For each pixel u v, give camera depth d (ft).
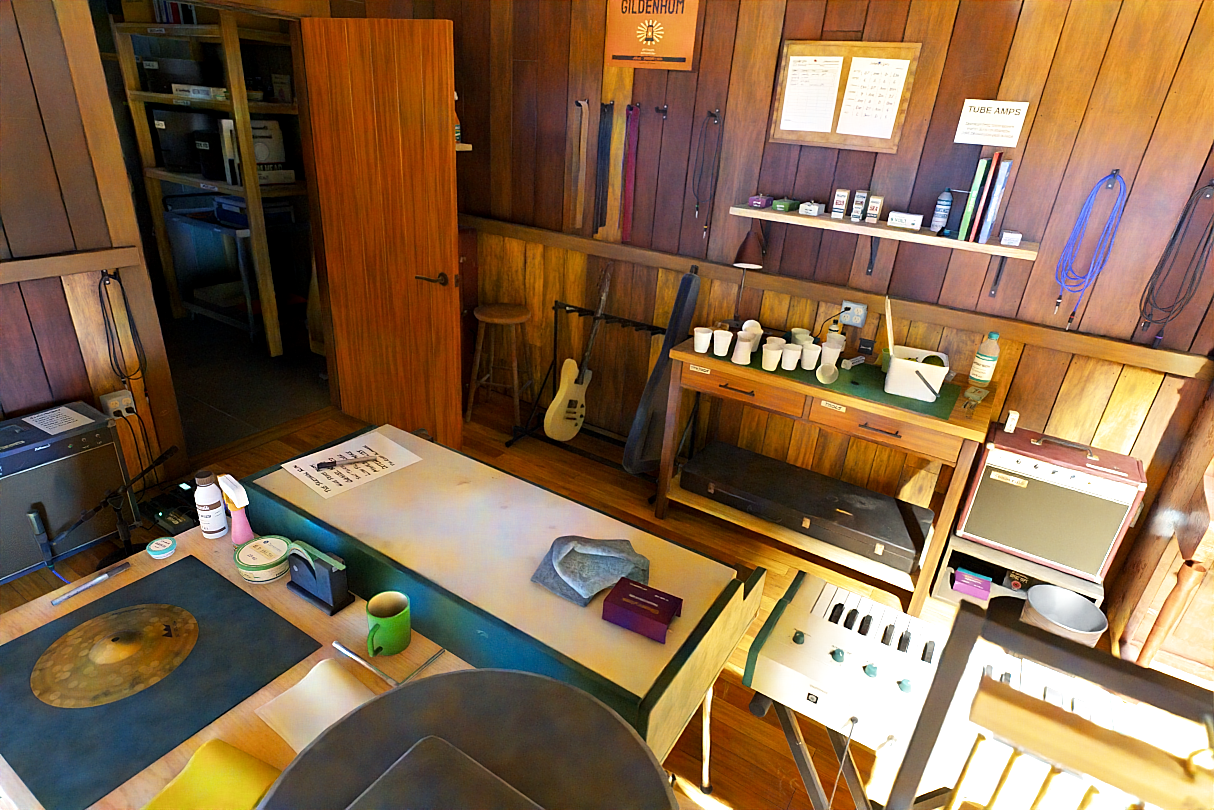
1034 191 8.111
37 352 8.423
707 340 8.982
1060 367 8.548
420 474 5.606
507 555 4.699
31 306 8.239
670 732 4.047
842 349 9.427
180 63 14.258
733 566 5.207
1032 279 8.409
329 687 3.840
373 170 10.268
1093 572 8.051
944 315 8.946
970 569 9.295
